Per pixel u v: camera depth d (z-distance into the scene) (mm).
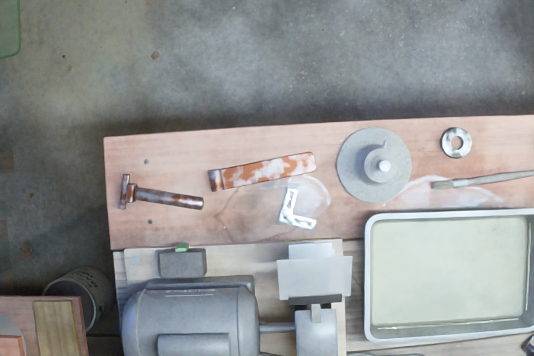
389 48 1833
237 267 948
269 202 962
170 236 970
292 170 953
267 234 965
